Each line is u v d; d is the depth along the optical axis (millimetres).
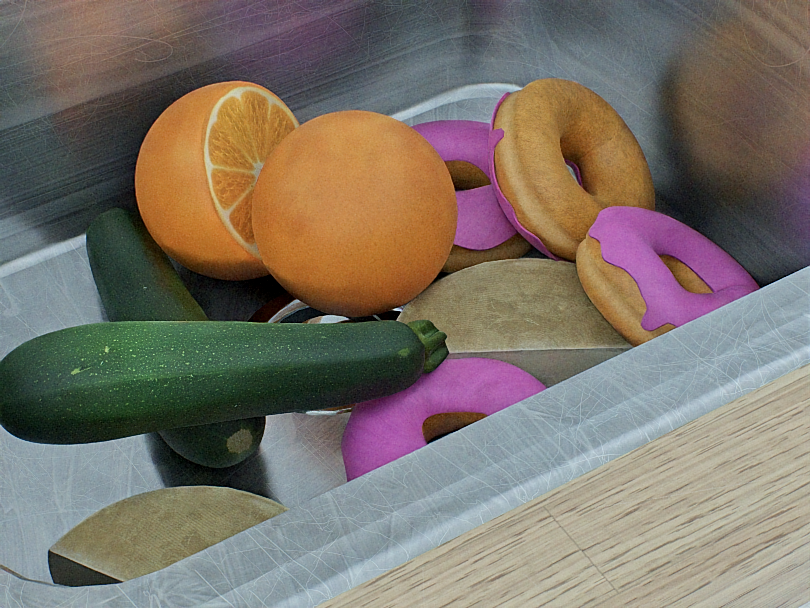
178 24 916
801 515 582
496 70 1032
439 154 945
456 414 817
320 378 775
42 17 873
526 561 573
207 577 569
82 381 747
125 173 948
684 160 928
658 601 559
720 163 901
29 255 942
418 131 950
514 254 915
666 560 571
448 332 852
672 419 611
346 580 566
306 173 830
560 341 845
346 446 802
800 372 629
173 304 848
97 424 753
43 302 920
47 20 876
